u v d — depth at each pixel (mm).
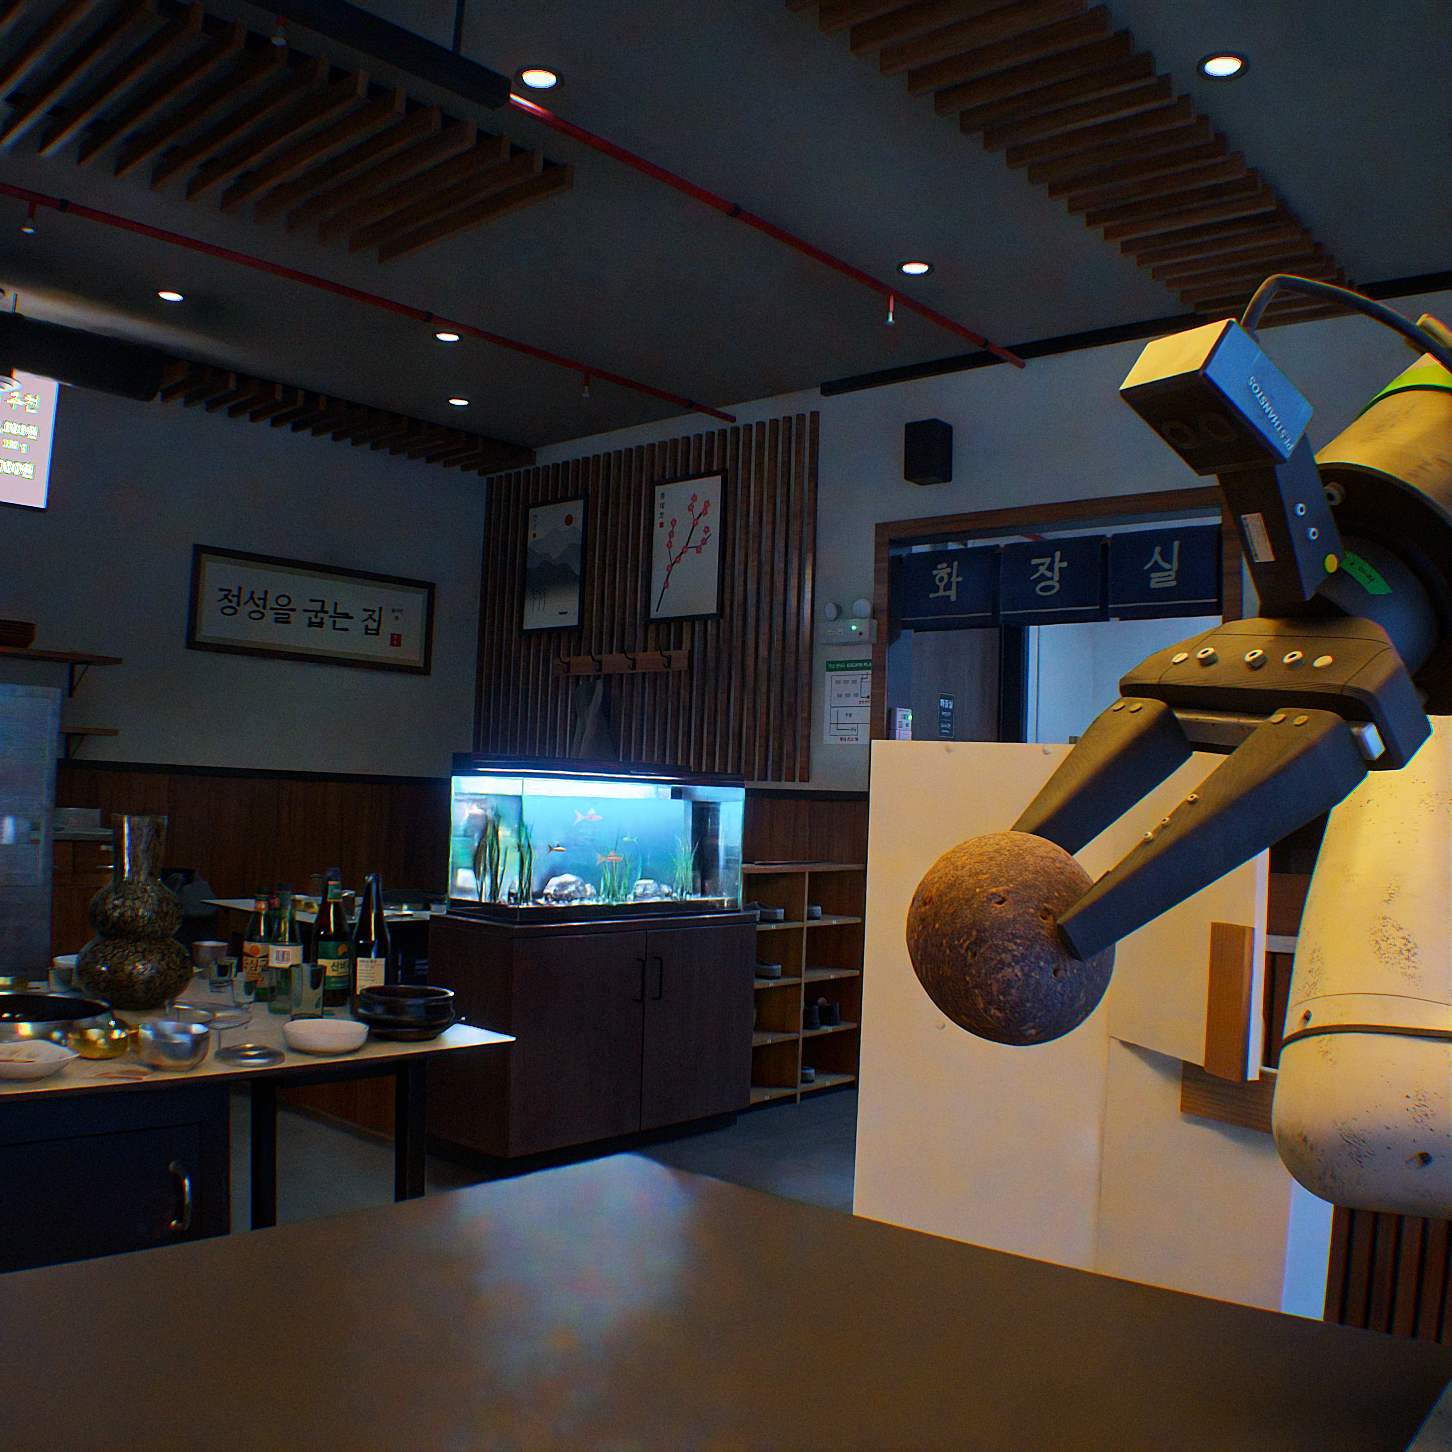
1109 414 4852
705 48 3058
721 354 5378
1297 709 372
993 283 4477
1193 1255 1494
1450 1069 646
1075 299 4571
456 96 3308
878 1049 1744
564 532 6731
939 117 3345
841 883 5457
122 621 5710
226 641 6093
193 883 5528
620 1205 1152
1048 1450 698
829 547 5674
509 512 7075
